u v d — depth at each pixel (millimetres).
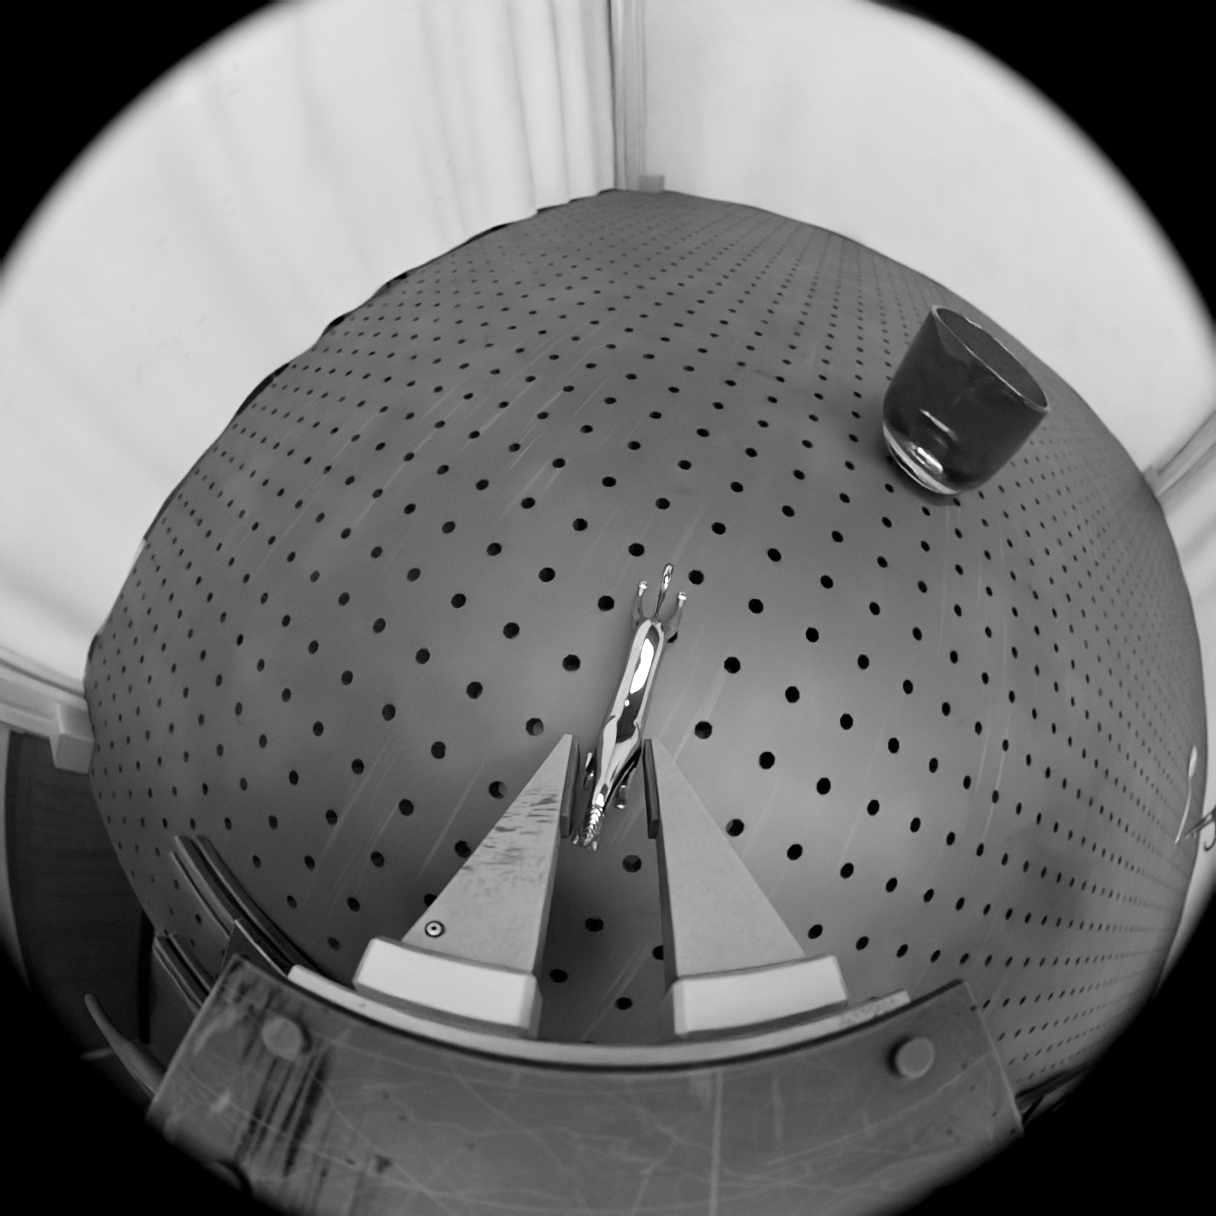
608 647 139
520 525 160
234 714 132
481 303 247
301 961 87
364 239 242
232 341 196
